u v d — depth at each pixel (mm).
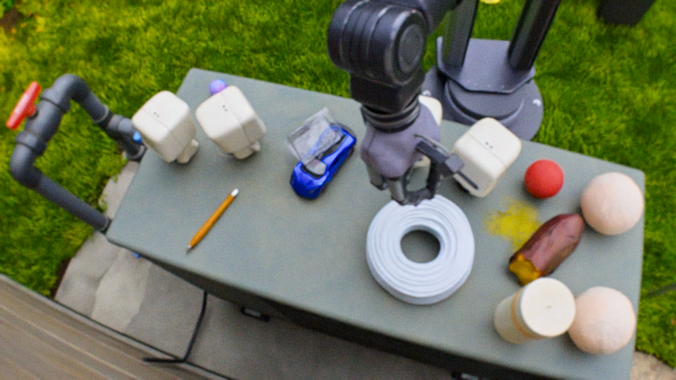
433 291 644
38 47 2049
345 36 371
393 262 666
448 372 1291
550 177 690
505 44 1604
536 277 651
